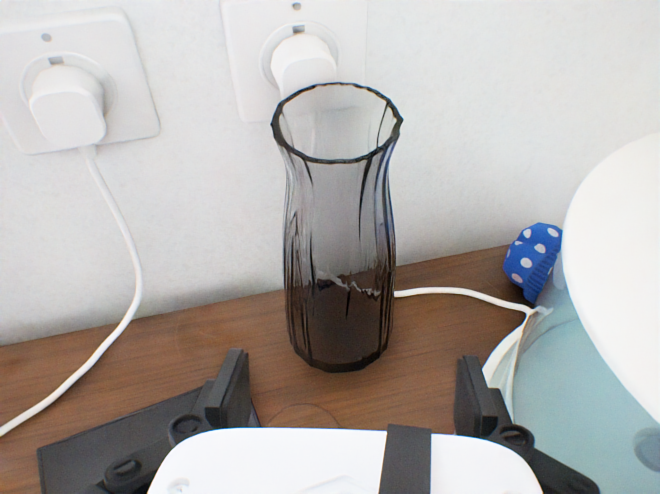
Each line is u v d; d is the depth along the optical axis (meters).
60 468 0.385
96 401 0.426
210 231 0.453
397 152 0.437
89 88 0.318
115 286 0.475
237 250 0.477
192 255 0.469
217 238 0.461
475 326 0.463
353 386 0.430
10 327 0.483
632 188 0.213
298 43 0.330
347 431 0.165
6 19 0.301
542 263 0.448
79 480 0.380
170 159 0.392
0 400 0.427
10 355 0.451
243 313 0.472
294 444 0.160
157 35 0.327
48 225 0.411
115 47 0.317
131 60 0.325
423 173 0.461
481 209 0.513
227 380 0.210
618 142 0.489
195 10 0.321
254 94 0.359
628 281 0.188
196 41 0.335
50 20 0.301
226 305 0.478
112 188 0.399
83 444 0.395
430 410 0.418
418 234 0.519
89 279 0.462
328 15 0.332
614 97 0.448
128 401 0.425
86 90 0.309
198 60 0.344
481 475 0.151
